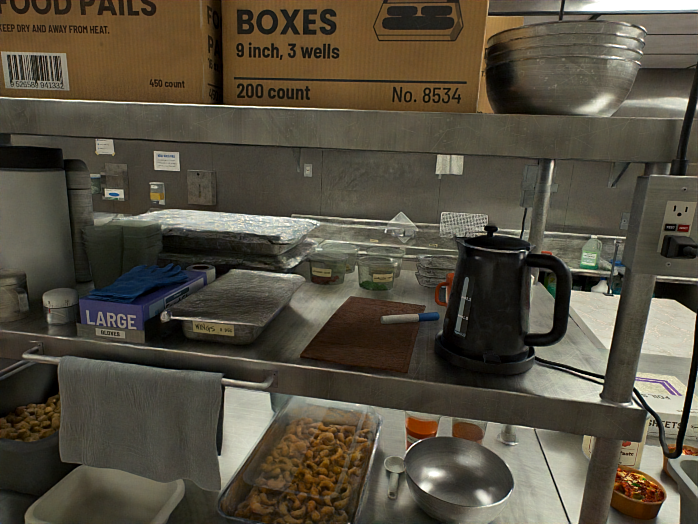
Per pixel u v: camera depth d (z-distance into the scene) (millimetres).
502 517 1201
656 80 4218
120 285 917
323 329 967
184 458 852
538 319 1101
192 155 5144
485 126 671
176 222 1386
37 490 1191
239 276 1107
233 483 1172
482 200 4708
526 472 1376
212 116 738
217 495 1230
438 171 4313
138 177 5316
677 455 591
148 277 988
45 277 1064
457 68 723
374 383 791
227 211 5217
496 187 4657
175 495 1086
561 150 660
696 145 630
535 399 747
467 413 773
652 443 1552
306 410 1547
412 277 1425
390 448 1457
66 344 885
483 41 709
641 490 1246
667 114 4261
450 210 4785
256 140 734
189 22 745
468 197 4726
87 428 865
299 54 762
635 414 725
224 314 848
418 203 4826
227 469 1330
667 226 611
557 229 4644
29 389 1511
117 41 770
